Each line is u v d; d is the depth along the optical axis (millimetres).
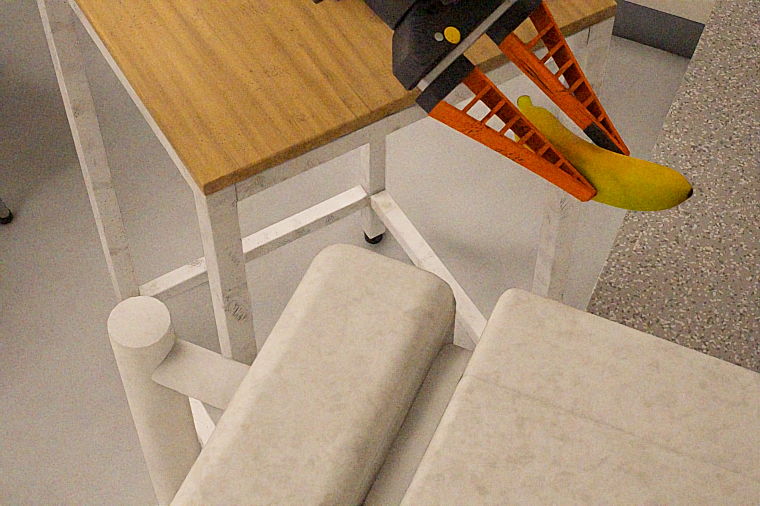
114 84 2477
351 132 1258
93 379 2103
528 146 860
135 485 1994
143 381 475
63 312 2177
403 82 844
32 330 2157
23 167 2359
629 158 850
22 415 2064
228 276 1314
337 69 1281
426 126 2415
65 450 2029
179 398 495
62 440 2039
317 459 400
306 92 1263
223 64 1285
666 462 395
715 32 1310
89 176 1773
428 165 2361
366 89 1265
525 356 417
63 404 2076
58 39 1578
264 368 420
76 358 2126
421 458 414
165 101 1256
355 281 438
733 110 1249
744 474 393
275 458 400
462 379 414
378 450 409
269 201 2313
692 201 1185
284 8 1330
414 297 435
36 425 2054
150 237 2268
